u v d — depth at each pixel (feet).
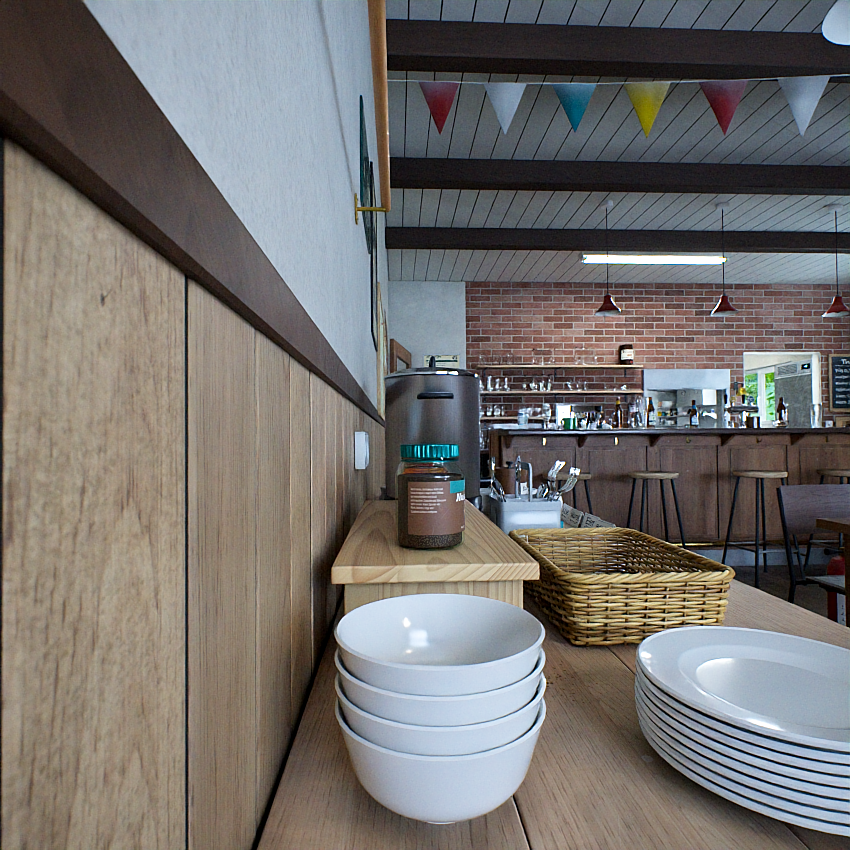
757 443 14.099
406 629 1.413
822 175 12.069
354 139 3.988
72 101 0.460
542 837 1.084
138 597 0.621
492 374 20.929
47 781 0.458
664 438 13.973
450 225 15.386
